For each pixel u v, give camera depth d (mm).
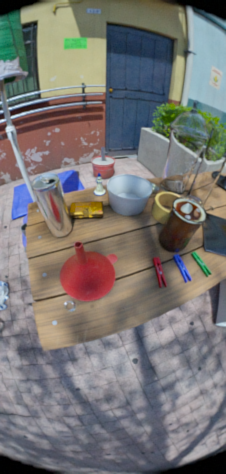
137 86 1226
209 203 469
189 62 784
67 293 281
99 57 778
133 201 367
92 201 419
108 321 256
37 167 1719
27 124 1228
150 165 1758
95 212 395
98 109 1356
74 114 1330
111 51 749
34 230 385
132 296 286
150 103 1456
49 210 288
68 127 1442
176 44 583
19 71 268
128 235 378
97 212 394
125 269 323
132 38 578
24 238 1041
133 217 415
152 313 264
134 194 472
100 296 278
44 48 515
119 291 293
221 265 322
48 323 247
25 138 1353
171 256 342
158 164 1599
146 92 1313
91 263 260
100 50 694
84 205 404
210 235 373
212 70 869
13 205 1408
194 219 251
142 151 1804
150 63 932
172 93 1301
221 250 341
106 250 352
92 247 356
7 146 1329
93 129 1560
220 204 471
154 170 1718
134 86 1222
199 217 254
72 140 1598
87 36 489
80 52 678
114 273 308
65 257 339
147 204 450
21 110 1064
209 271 304
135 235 378
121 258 339
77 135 1564
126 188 464
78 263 252
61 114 1281
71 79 957
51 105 1151
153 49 728
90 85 1024
